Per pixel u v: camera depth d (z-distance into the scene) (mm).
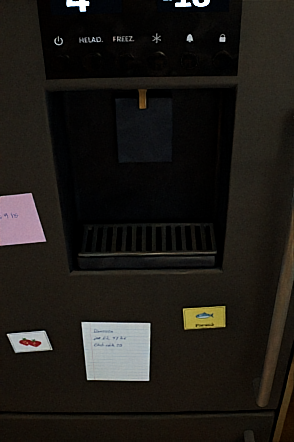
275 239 719
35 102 599
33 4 534
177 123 709
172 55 567
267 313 804
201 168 750
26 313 801
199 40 557
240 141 631
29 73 578
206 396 928
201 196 778
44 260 738
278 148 637
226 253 733
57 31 549
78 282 763
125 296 780
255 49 565
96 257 742
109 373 885
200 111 698
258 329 825
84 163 744
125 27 548
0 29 548
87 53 564
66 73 577
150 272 755
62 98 680
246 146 635
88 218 800
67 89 592
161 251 745
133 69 576
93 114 700
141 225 791
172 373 888
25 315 803
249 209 690
